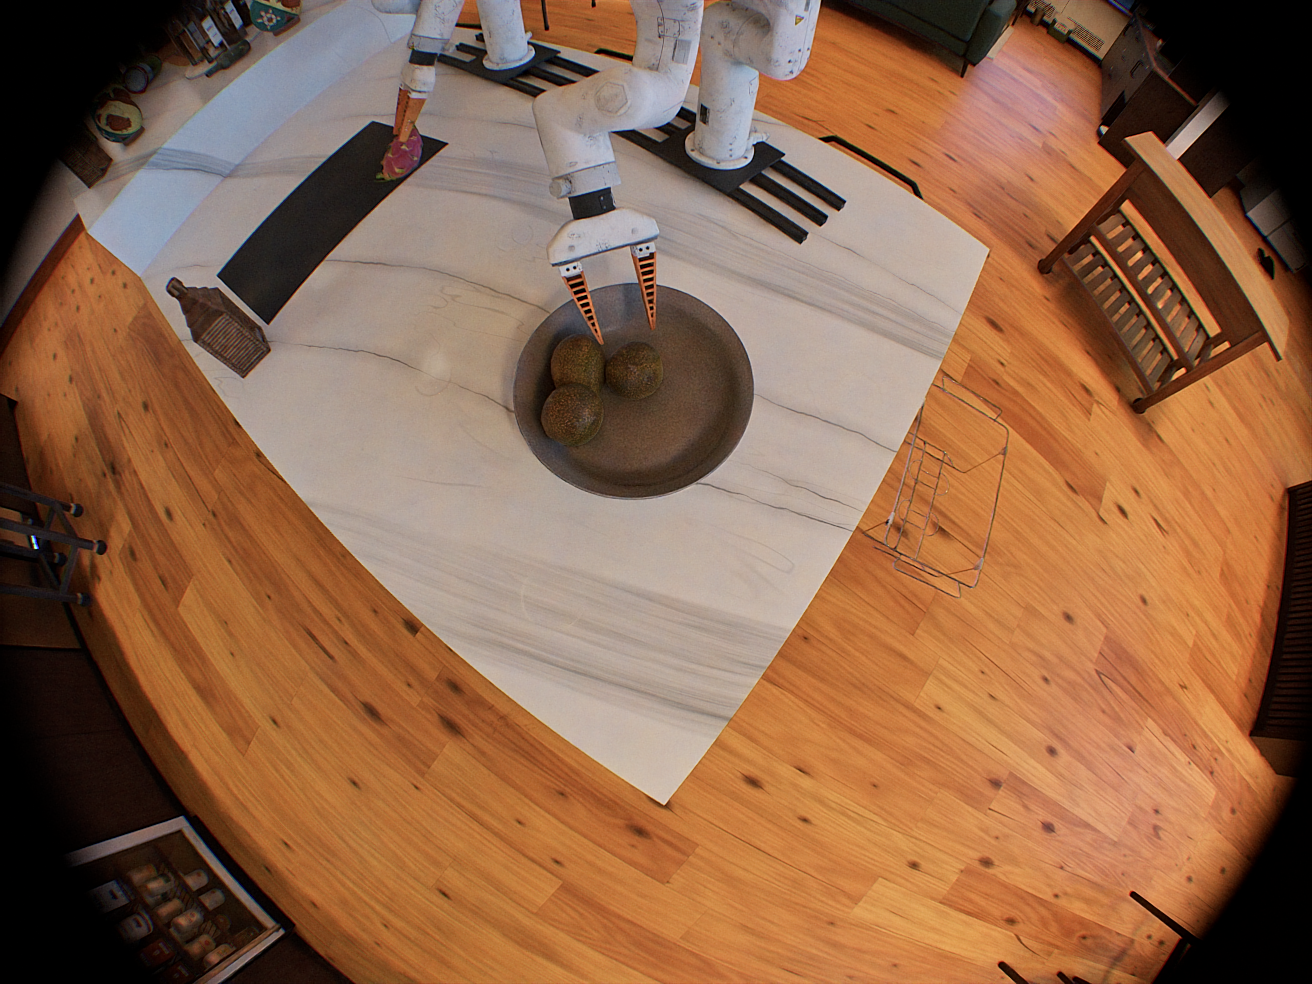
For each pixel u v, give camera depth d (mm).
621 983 1195
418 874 1266
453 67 926
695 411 697
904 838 1331
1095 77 2697
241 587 1455
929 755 1398
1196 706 1401
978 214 1923
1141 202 1158
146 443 1567
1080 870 1255
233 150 828
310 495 673
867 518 1569
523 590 654
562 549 667
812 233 797
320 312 746
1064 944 1164
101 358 1676
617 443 686
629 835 1336
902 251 799
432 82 638
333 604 1461
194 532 1490
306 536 1507
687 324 697
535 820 1337
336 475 681
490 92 890
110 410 1603
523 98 881
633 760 609
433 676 1427
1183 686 1427
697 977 1207
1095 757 1373
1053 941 1174
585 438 612
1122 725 1399
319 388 713
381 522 668
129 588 1417
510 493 682
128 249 714
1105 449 1665
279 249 782
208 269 781
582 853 1317
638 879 1300
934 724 1422
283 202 816
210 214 825
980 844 1314
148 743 1270
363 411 705
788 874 1308
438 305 747
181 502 1514
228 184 850
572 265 560
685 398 703
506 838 1318
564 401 589
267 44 719
